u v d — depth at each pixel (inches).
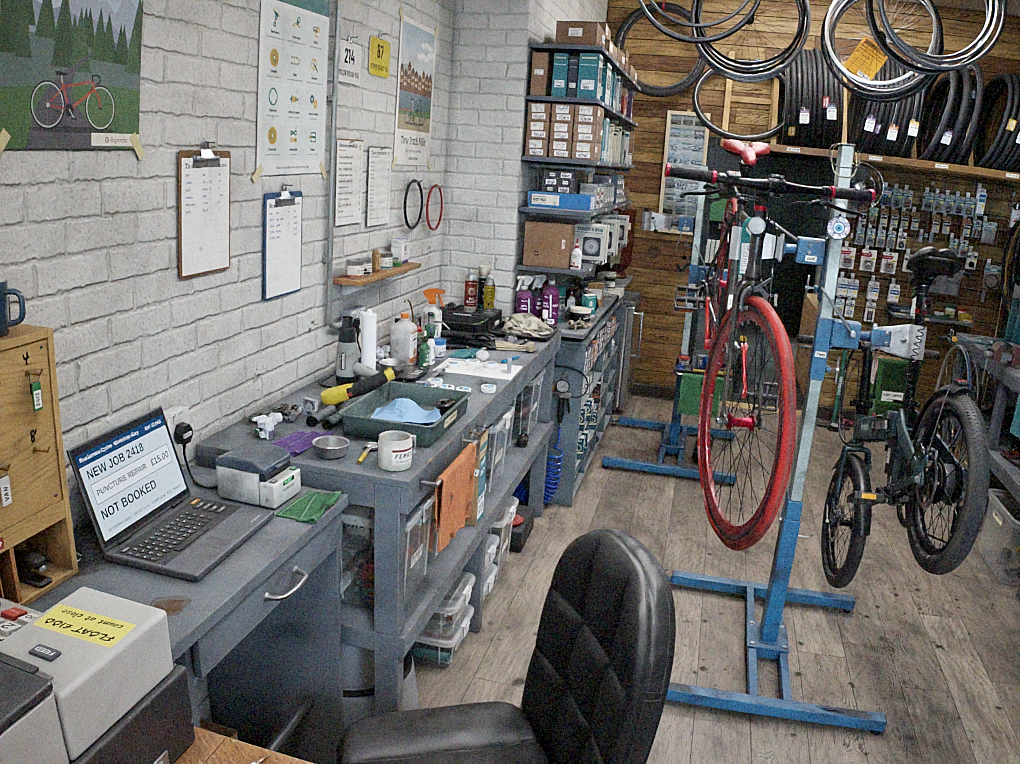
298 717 81.88
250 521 69.28
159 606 56.05
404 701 93.39
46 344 53.90
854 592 135.38
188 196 75.95
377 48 113.04
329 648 82.83
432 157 142.43
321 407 97.79
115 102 63.85
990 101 200.50
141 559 60.91
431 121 138.95
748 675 107.52
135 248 69.89
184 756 32.53
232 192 83.94
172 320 76.79
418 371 114.07
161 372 76.05
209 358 84.00
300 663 84.35
